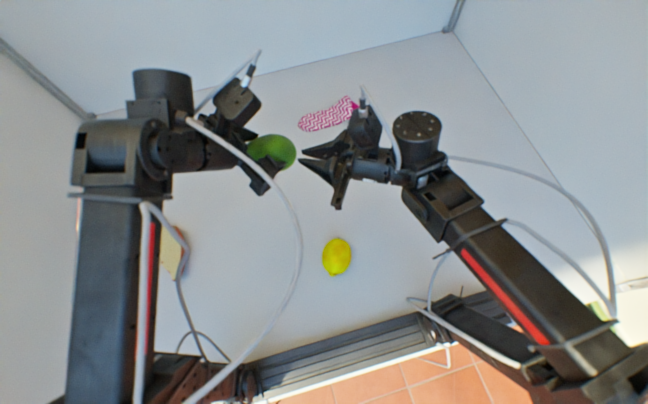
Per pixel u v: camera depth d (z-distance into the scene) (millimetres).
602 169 704
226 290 761
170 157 290
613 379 245
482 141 900
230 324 727
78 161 257
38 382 634
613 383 244
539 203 810
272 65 1041
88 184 255
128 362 247
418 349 647
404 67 1040
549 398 295
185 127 339
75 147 259
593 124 697
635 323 1071
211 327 726
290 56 1029
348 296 738
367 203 838
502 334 414
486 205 816
